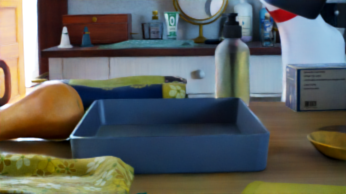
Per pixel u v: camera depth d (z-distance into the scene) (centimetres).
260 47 215.0
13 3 524.8
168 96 93.3
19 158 53.5
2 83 512.1
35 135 80.2
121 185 49.1
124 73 219.5
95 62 219.6
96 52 216.2
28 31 800.4
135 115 89.7
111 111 89.7
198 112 89.8
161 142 64.3
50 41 258.5
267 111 101.5
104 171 51.0
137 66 219.1
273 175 63.7
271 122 92.1
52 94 78.9
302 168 66.1
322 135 73.3
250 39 235.8
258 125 71.1
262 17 246.7
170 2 257.2
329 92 100.1
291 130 86.0
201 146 64.5
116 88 94.2
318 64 103.9
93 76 220.2
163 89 93.7
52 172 52.9
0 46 505.1
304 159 69.9
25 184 48.0
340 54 125.2
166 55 215.6
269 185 51.6
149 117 89.7
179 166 64.9
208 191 58.7
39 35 258.4
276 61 217.4
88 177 52.0
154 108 89.7
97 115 88.2
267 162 69.0
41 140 82.1
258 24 257.1
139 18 258.3
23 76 544.8
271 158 70.7
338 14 255.6
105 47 225.6
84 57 219.6
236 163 64.9
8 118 80.3
